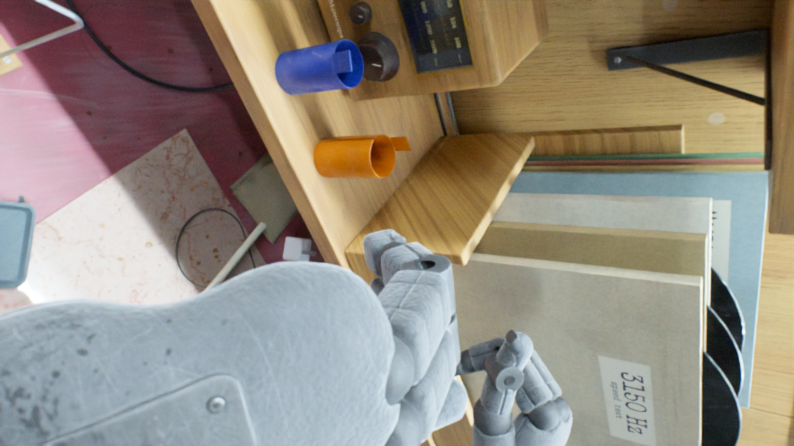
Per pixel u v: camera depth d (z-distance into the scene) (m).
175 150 0.629
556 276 0.389
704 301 0.392
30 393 0.080
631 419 0.451
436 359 0.142
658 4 0.447
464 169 0.521
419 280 0.145
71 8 0.525
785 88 0.242
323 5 0.410
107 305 0.094
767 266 0.547
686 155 0.455
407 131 0.547
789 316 0.571
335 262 0.469
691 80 0.407
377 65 0.395
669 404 0.415
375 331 0.110
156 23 0.604
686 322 0.354
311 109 0.424
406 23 0.383
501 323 0.460
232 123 0.700
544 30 0.440
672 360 0.383
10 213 0.488
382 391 0.112
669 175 0.431
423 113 0.572
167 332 0.092
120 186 0.575
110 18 0.560
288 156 0.406
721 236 0.442
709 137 0.495
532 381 0.291
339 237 0.461
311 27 0.420
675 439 0.438
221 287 0.103
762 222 0.416
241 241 0.719
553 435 0.290
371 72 0.402
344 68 0.349
